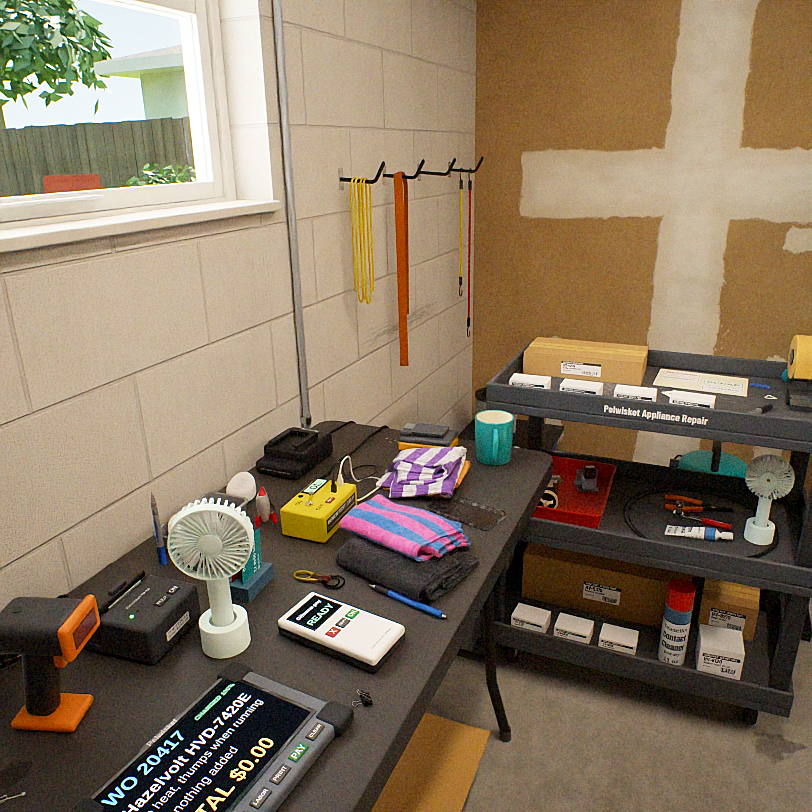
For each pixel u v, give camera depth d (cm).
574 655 175.9
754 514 176.2
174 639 92.0
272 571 106.9
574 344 185.3
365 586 104.7
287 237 153.2
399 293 199.8
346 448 153.6
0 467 95.4
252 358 147.0
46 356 100.2
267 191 146.3
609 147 239.8
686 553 154.7
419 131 210.8
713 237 235.9
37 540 102.6
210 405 136.1
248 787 69.3
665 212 239.4
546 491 176.7
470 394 291.4
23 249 92.4
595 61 232.5
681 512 174.9
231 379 141.2
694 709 175.7
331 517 116.9
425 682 85.5
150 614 89.8
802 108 213.2
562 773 158.5
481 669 191.6
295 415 165.7
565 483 194.4
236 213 132.6
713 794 151.9
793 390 154.7
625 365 170.6
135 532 121.3
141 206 126.8
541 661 194.0
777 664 155.8
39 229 98.6
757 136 220.7
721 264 237.6
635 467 196.5
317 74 155.7
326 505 117.8
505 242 265.8
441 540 106.8
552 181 251.3
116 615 89.6
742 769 157.8
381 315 202.5
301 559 112.0
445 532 108.5
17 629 73.0
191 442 132.2
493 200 262.3
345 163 172.4
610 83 233.0
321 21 154.4
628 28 225.3
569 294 262.5
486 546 114.7
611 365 171.9
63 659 77.1
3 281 92.4
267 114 140.9
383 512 112.0
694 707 176.3
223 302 135.8
